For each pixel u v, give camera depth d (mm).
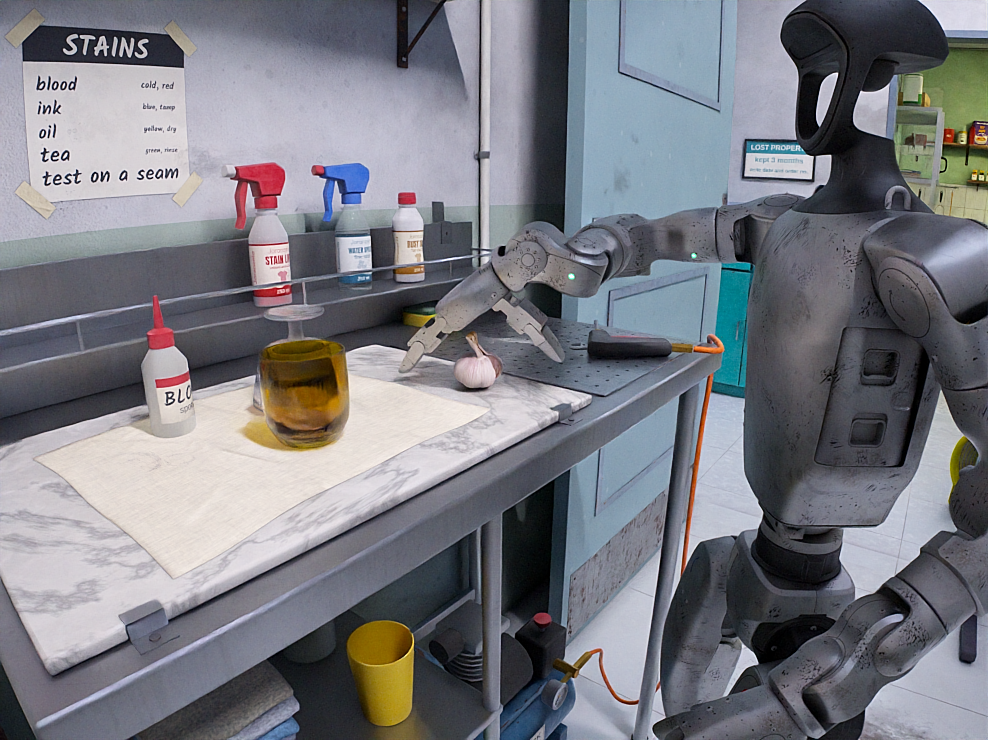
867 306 432
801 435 493
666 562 1066
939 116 3218
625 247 662
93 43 626
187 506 429
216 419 599
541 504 1707
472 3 1116
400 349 917
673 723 468
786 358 499
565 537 1393
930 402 454
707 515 2180
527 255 605
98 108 652
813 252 467
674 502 1029
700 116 1567
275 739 533
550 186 1445
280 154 873
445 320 657
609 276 642
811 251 471
